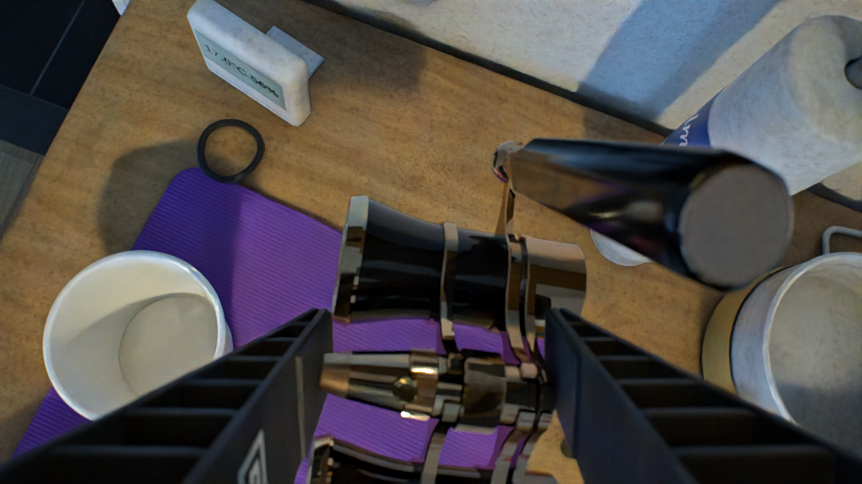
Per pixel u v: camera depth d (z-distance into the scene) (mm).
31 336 362
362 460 152
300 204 399
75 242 377
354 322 165
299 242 390
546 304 166
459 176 416
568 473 382
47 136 1241
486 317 167
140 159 393
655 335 409
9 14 1287
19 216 377
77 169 387
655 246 82
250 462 93
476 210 413
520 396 140
